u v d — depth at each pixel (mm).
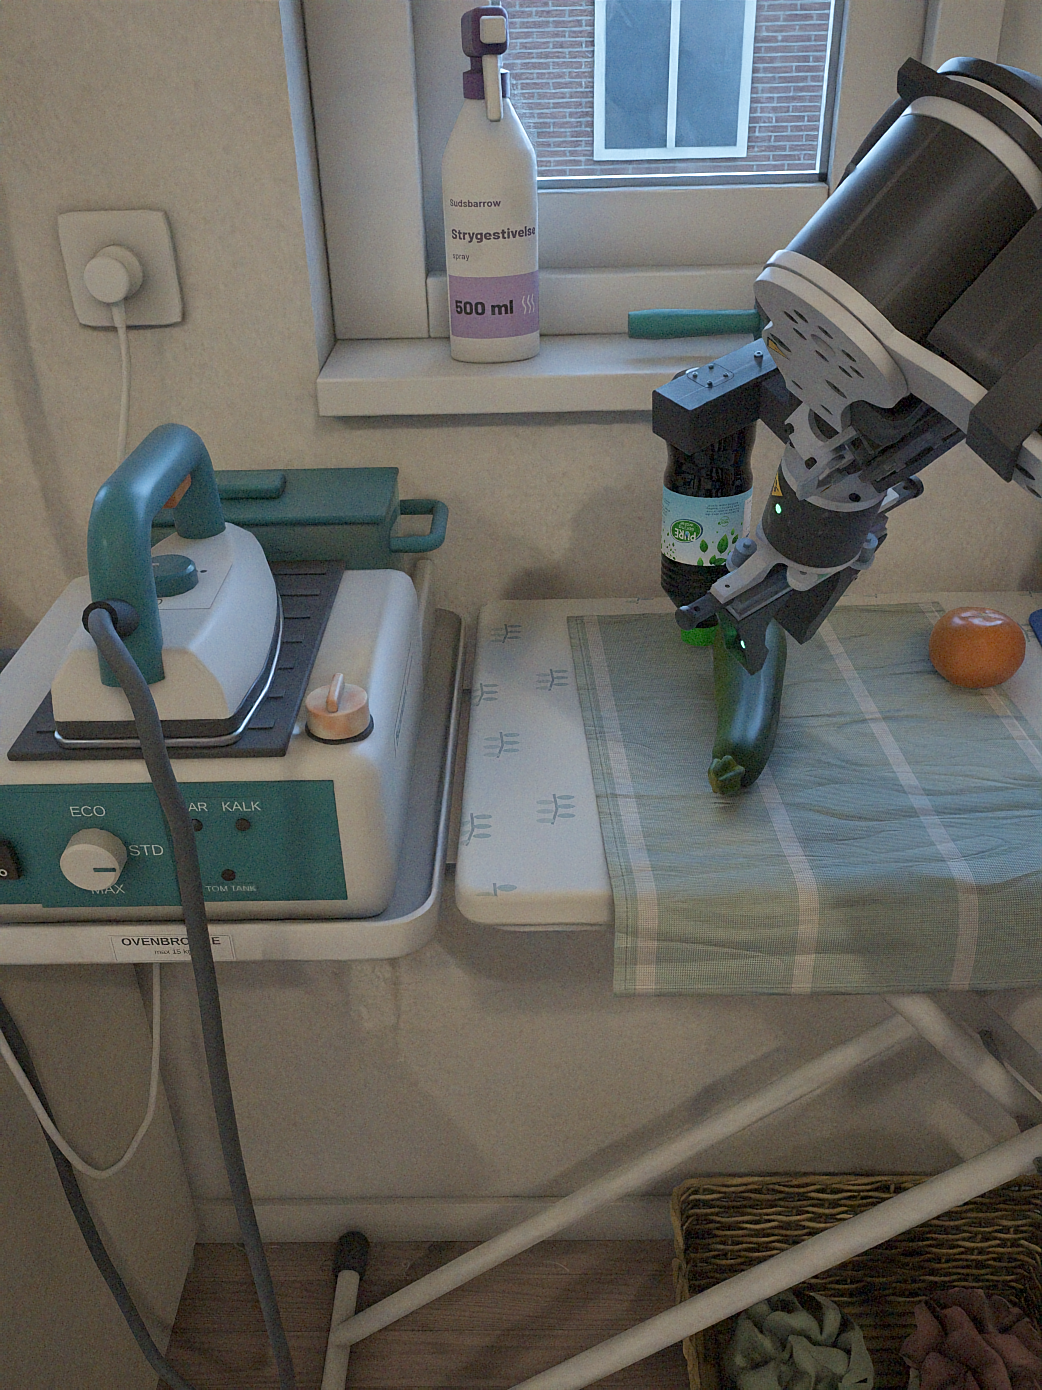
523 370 938
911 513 1013
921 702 843
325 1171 1448
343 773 646
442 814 766
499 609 986
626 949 683
